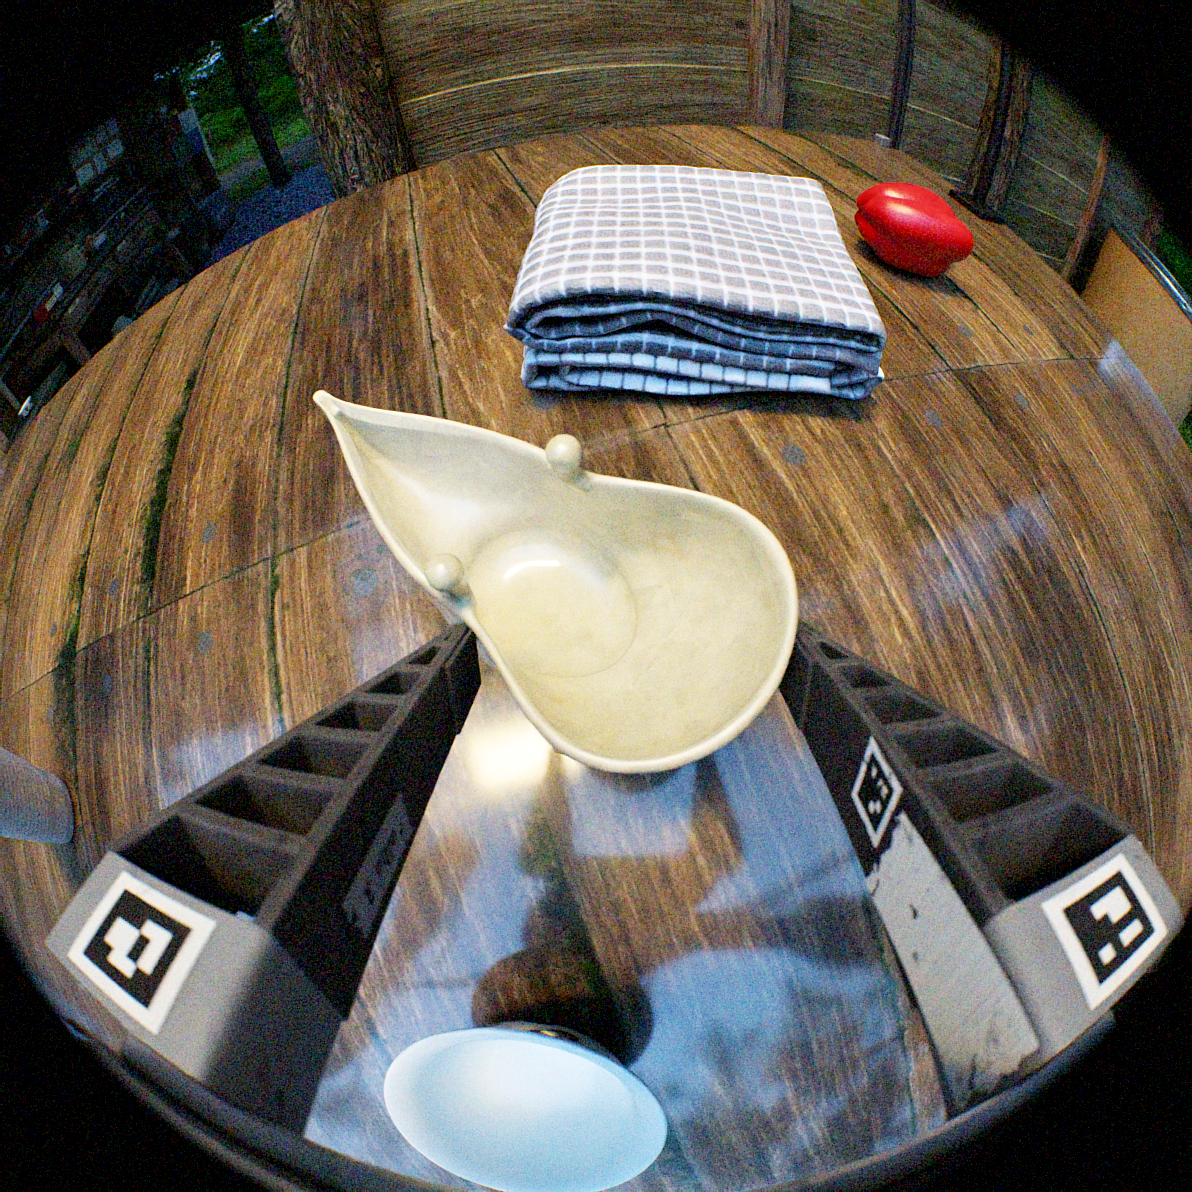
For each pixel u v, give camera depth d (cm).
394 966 15.0
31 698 20.1
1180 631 16.5
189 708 19.6
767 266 19.7
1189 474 21.4
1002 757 5.6
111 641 21.4
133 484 26.4
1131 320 62.3
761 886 15.7
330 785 6.0
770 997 13.8
